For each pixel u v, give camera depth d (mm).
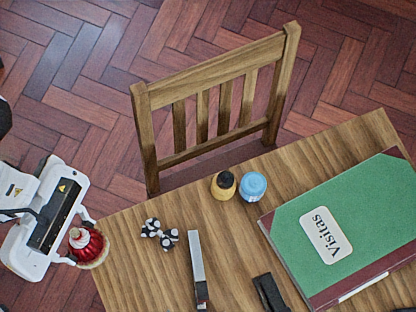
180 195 1243
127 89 2118
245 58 1193
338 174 1252
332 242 1188
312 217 1201
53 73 2135
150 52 2152
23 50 2158
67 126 2086
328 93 2109
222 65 1182
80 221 2004
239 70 1221
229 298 1191
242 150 1572
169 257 1212
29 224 954
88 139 2074
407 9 2187
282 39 1188
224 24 2177
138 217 1232
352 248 1185
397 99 2102
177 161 1456
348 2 2196
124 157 2057
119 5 2199
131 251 1215
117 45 2160
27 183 881
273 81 1338
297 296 1191
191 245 1178
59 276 1960
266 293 1159
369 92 2110
